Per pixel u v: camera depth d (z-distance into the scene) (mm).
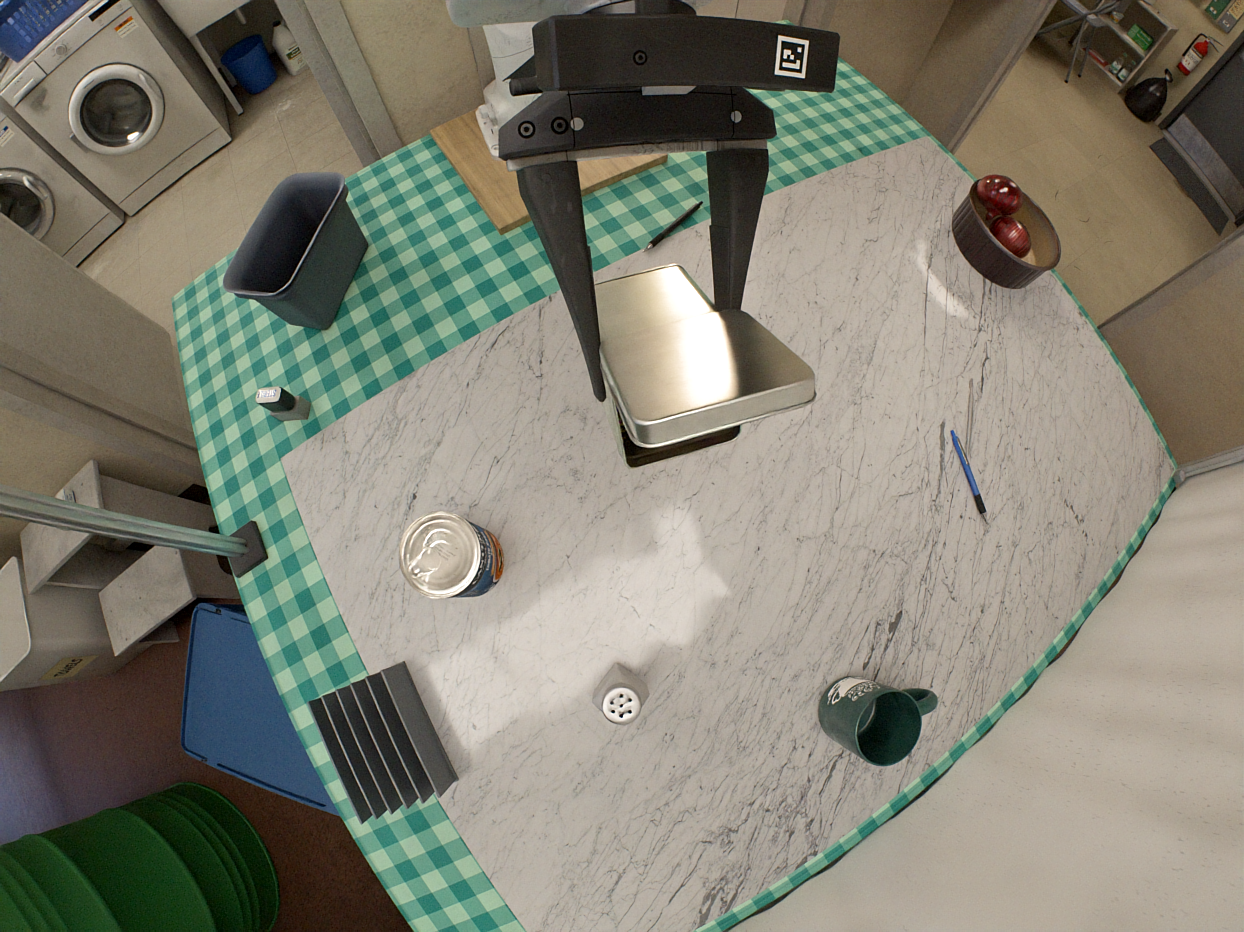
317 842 1109
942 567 555
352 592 569
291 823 1121
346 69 615
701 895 471
